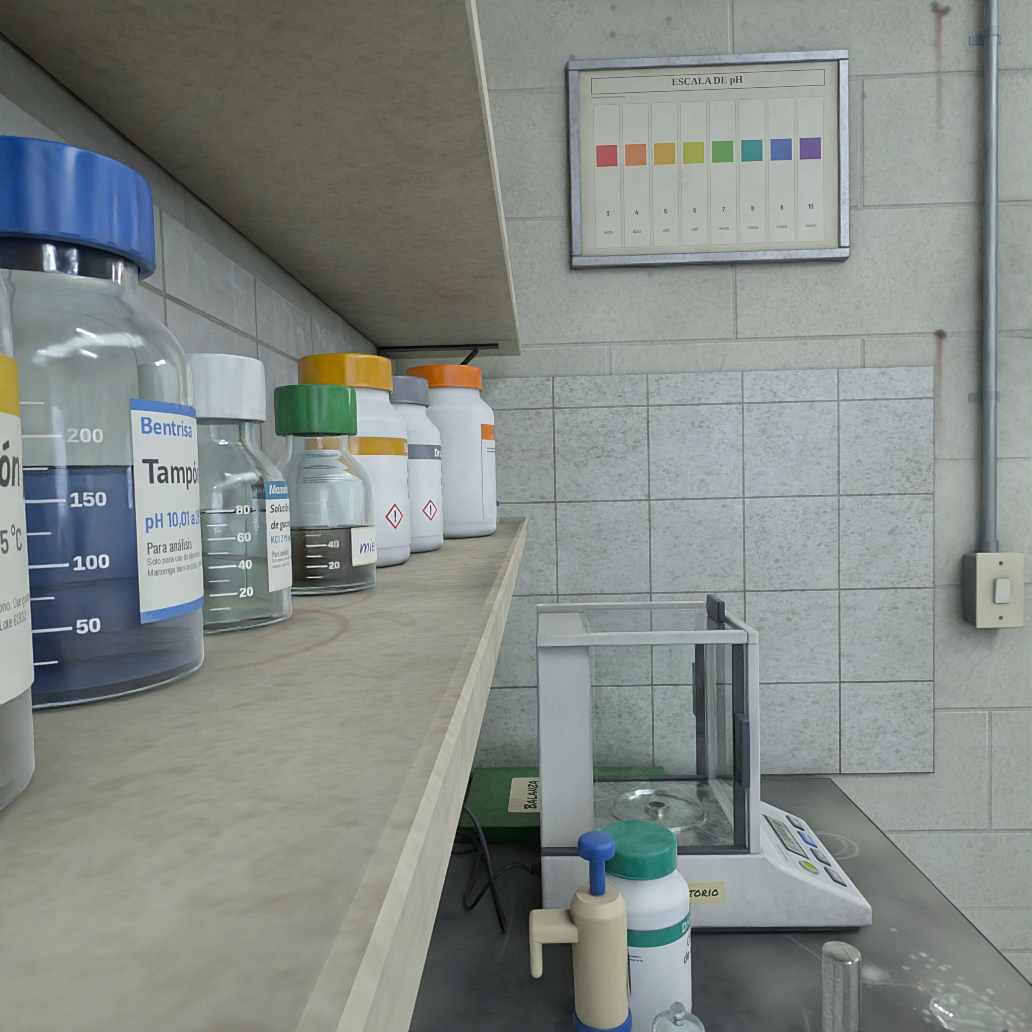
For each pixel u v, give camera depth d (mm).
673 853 668
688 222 1208
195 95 379
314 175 480
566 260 1227
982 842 1251
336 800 134
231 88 374
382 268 690
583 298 1229
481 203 535
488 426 768
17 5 306
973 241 1208
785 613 1237
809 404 1221
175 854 115
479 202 533
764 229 1205
